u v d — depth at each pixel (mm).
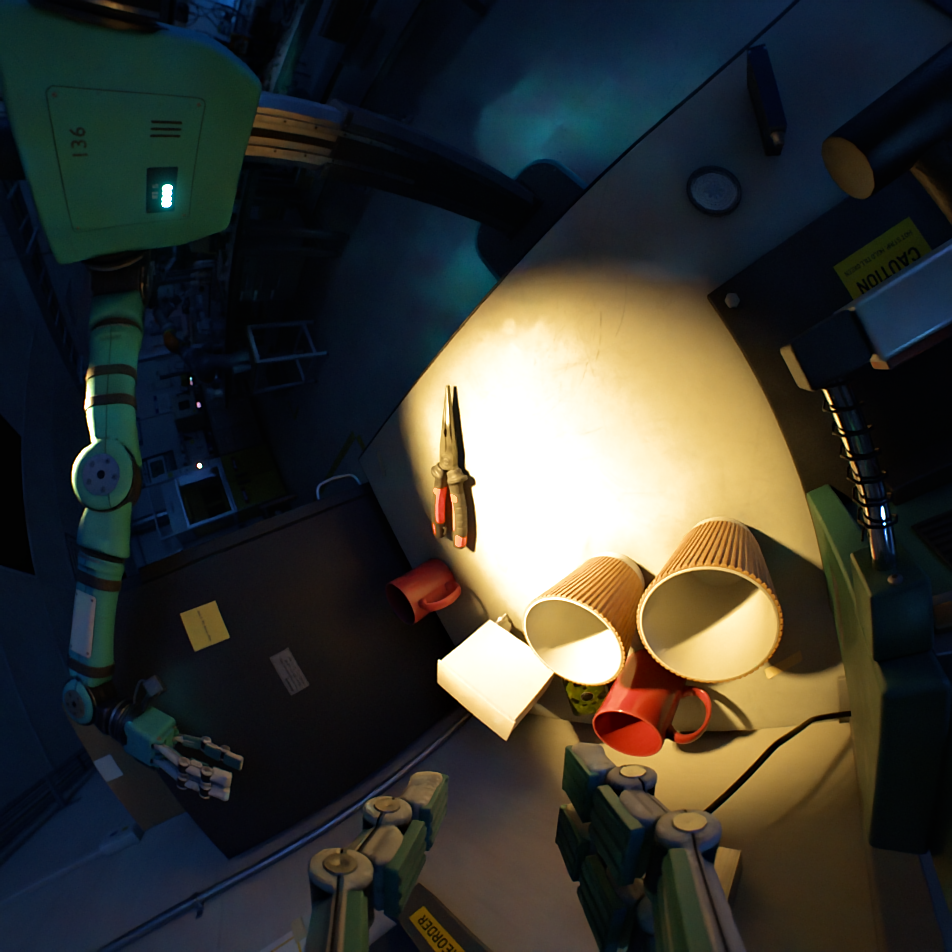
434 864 251
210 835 261
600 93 603
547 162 688
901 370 82
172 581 428
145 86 97
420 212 1386
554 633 302
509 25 592
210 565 478
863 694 51
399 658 605
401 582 499
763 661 131
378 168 491
